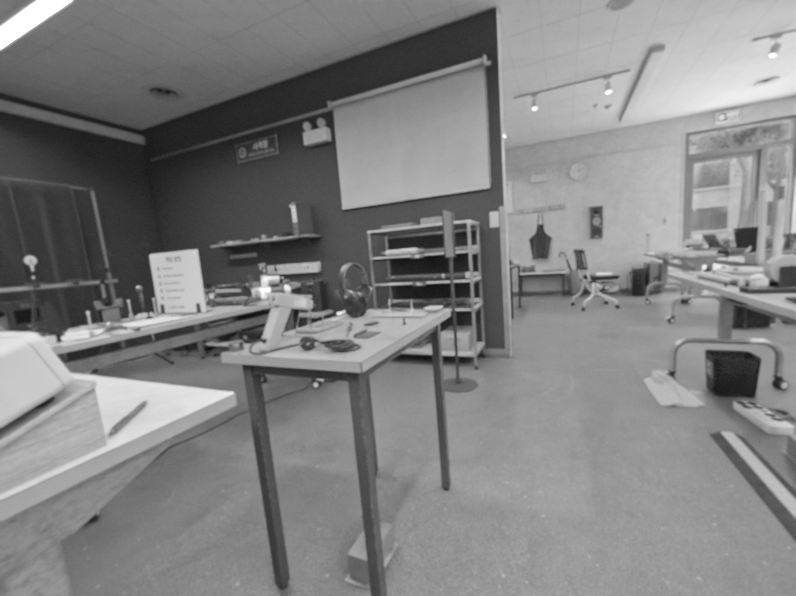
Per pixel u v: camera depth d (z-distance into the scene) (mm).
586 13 2848
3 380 406
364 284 1371
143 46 2831
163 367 3630
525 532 1183
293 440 1921
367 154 3281
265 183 3823
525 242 6748
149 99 3692
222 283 4331
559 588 982
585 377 2491
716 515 1193
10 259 3212
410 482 1490
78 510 482
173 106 3888
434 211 3135
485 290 3071
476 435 1826
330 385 2726
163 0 2371
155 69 3162
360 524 1276
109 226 4134
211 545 1232
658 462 1495
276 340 934
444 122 2961
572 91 4299
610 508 1260
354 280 3579
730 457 1483
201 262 4417
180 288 2067
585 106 4809
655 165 5769
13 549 425
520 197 6653
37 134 3577
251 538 1250
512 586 999
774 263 1262
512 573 1038
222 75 3343
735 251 3429
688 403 1964
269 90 3610
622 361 2757
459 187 2996
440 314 1260
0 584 418
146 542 1269
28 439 432
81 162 3902
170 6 2429
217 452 1857
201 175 4176
